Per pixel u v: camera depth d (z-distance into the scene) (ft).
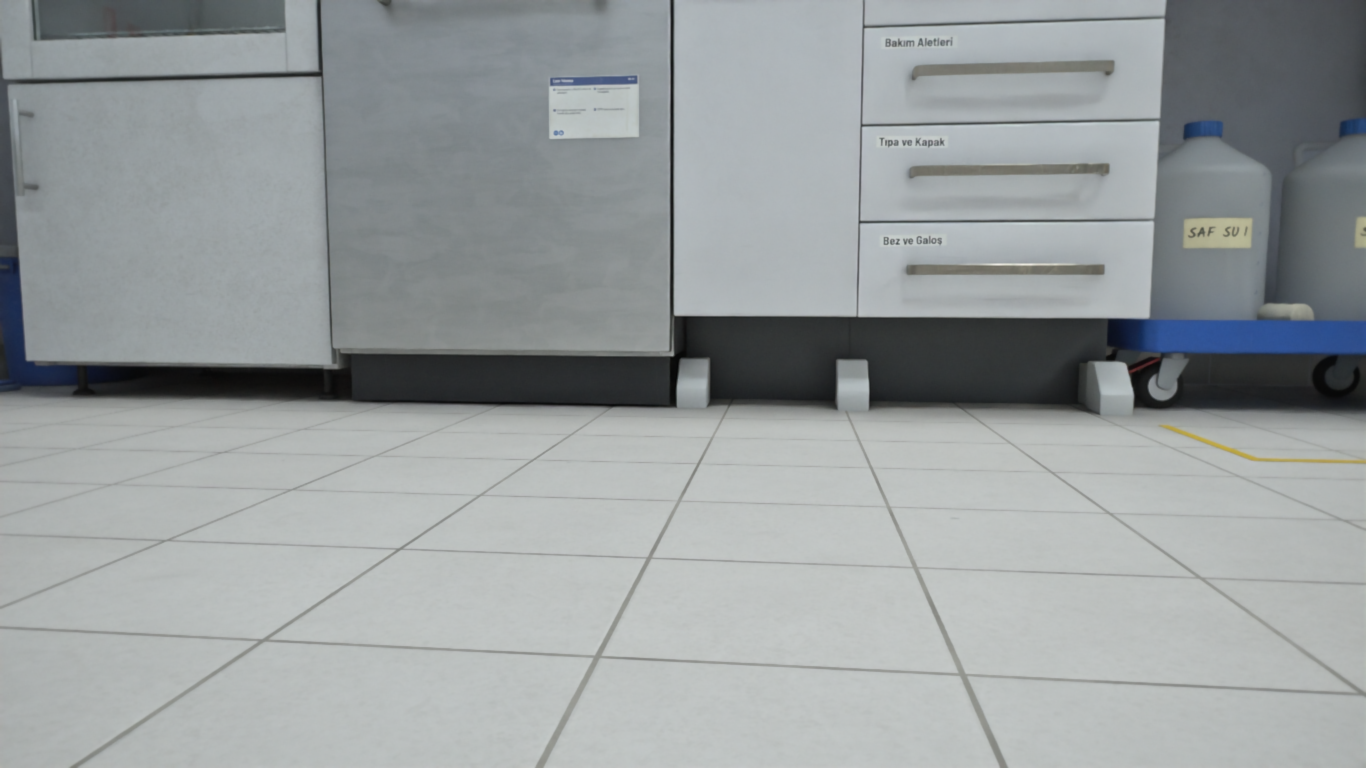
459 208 5.300
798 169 5.062
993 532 2.682
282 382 6.860
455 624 1.945
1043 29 4.844
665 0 5.051
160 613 2.007
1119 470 3.596
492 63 5.196
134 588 2.173
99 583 2.210
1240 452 3.982
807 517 2.854
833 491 3.218
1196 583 2.221
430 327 5.390
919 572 2.304
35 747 1.423
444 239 5.329
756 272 5.143
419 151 5.295
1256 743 1.441
